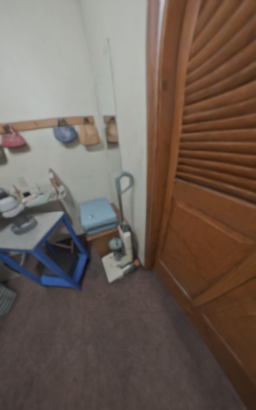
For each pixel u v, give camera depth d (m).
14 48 0.595
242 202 0.253
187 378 0.493
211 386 0.479
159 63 0.259
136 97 0.412
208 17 0.202
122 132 0.646
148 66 0.282
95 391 0.485
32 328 0.689
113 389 0.484
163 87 0.295
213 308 0.432
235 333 0.356
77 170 1.194
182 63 0.255
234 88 0.197
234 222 0.284
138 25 0.282
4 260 0.626
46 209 1.256
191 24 0.219
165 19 0.219
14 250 0.535
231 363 0.420
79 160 1.149
